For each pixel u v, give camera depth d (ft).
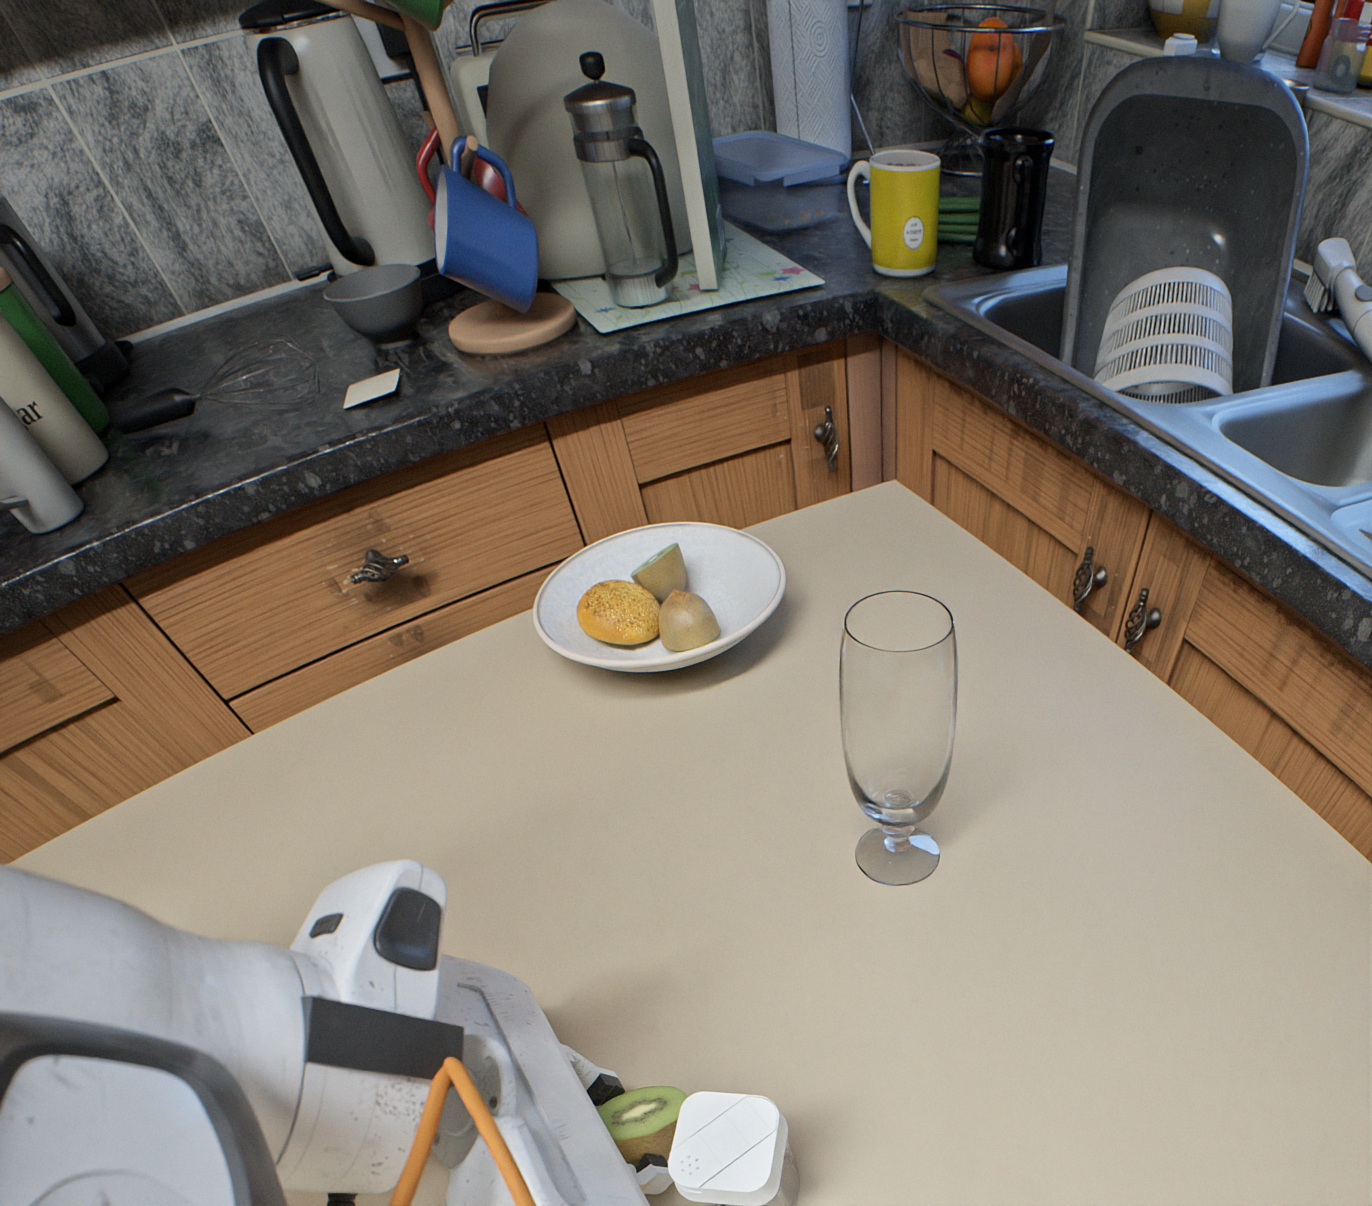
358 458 1.924
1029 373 1.972
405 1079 0.743
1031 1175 1.329
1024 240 2.240
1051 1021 1.441
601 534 2.540
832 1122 1.362
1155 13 2.400
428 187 1.807
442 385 1.986
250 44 1.664
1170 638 2.166
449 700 1.804
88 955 0.490
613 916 1.531
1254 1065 1.413
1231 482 1.739
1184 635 2.116
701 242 2.068
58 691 1.977
